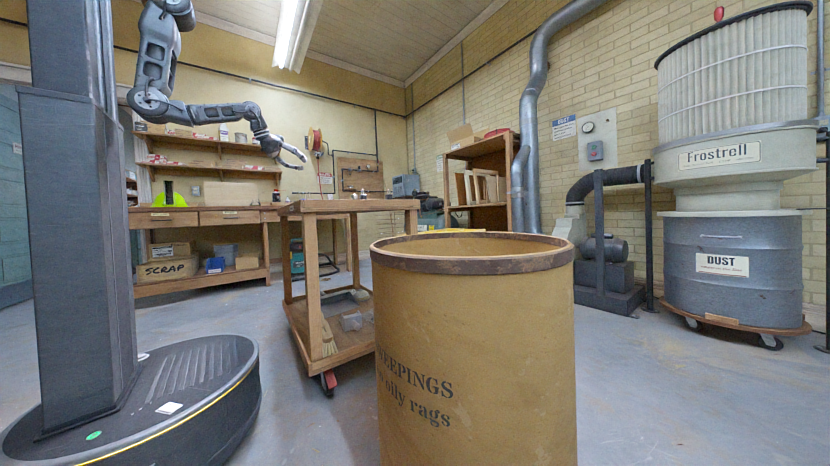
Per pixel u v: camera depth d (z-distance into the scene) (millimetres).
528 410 361
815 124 1022
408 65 3858
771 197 1115
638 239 1853
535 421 365
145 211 1975
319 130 3271
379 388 501
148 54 711
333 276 2825
